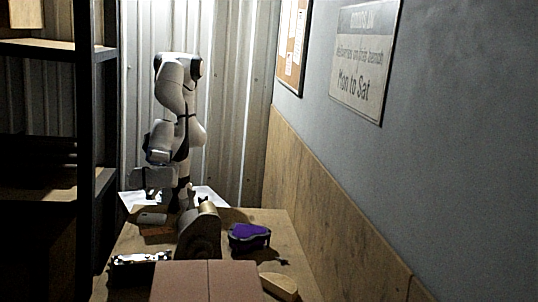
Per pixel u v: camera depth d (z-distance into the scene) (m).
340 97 1.316
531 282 0.554
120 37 2.510
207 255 1.366
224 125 2.713
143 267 1.308
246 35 2.600
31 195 2.114
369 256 1.012
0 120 2.557
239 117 2.712
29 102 2.541
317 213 1.470
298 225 1.739
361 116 1.143
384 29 1.024
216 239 1.435
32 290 2.213
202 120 2.689
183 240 1.411
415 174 0.841
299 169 1.783
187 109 1.967
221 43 2.594
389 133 0.966
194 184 2.780
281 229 1.779
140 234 1.632
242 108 2.701
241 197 2.820
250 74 2.640
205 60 2.606
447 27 0.769
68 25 2.479
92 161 2.045
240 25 2.579
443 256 0.737
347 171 1.225
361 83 1.147
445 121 0.751
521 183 0.575
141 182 1.789
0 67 2.493
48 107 2.568
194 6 2.529
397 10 0.963
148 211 1.833
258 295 1.029
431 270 0.771
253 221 1.828
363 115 1.117
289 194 1.951
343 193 1.216
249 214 1.894
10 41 1.980
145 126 2.657
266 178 2.674
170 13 2.508
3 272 2.195
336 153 1.335
